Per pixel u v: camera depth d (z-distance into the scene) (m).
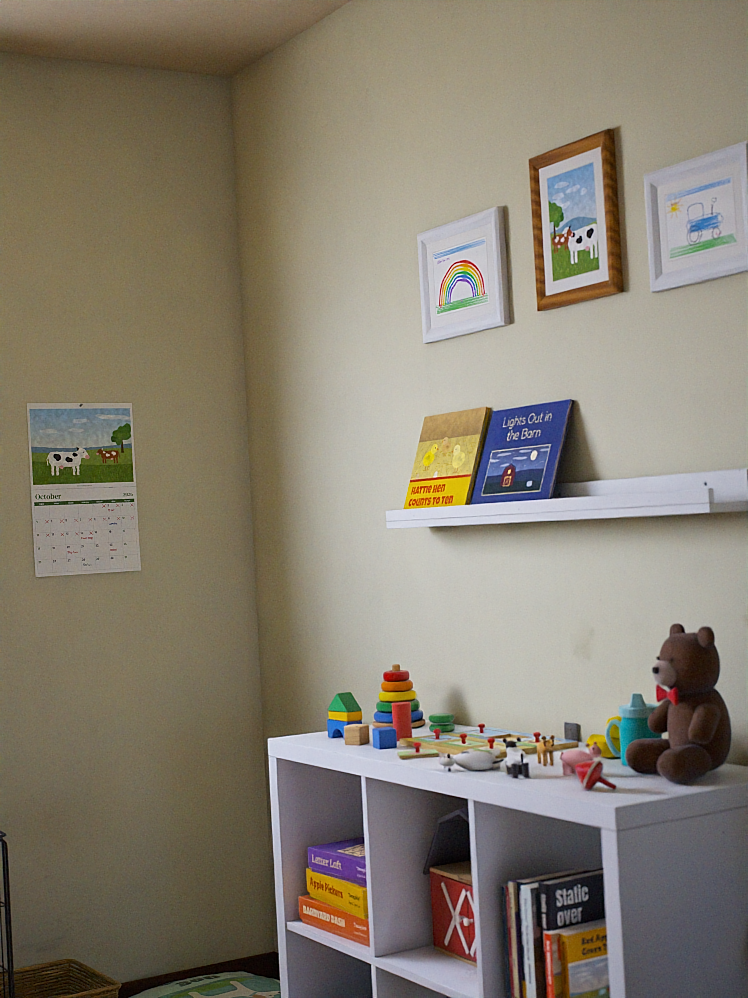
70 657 3.859
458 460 3.212
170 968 3.957
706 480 2.627
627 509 2.671
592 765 2.424
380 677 3.597
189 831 4.002
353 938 3.028
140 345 3.996
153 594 3.982
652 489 2.745
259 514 4.100
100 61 3.964
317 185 3.774
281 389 3.970
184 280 4.068
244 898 4.074
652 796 2.353
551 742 2.681
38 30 3.698
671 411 2.719
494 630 3.200
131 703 3.937
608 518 2.876
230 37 3.829
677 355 2.701
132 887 3.915
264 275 4.030
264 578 4.087
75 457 3.887
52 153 3.896
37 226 3.867
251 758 4.104
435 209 3.335
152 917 3.938
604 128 2.848
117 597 3.931
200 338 4.084
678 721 2.507
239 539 4.116
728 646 2.617
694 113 2.644
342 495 3.720
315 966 3.243
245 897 4.075
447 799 3.007
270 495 4.042
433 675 3.403
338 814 3.288
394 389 3.502
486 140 3.166
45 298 3.869
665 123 2.707
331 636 3.789
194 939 3.995
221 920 4.037
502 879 2.633
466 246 3.220
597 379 2.890
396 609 3.526
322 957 3.252
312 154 3.790
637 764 2.544
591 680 2.934
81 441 3.897
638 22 2.758
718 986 2.374
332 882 3.091
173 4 3.569
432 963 2.847
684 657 2.485
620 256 2.818
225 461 4.105
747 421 2.562
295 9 3.648
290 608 3.967
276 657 4.043
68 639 3.859
